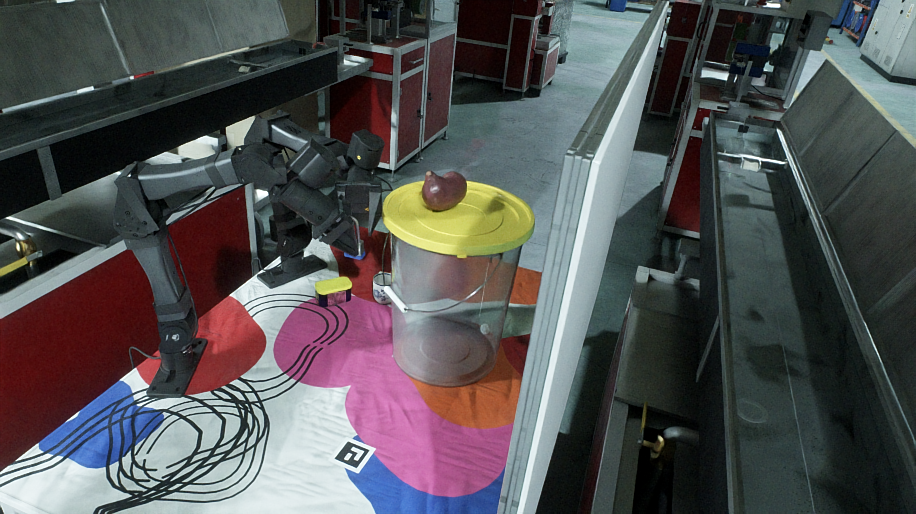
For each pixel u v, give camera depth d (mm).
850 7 13699
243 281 2715
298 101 4015
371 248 1872
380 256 1834
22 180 1798
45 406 1870
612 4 13987
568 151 438
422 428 1248
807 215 1853
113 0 2376
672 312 1883
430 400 1320
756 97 3652
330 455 1167
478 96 6615
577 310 669
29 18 2078
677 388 1585
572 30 11094
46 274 1789
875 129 1788
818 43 3184
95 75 2294
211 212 2391
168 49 2611
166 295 1207
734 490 898
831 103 2248
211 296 2522
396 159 4336
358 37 4115
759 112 3380
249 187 2580
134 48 2455
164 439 1166
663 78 6090
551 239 461
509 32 6348
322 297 1567
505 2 6472
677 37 5880
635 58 762
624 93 600
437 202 1242
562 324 492
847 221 1647
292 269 1674
